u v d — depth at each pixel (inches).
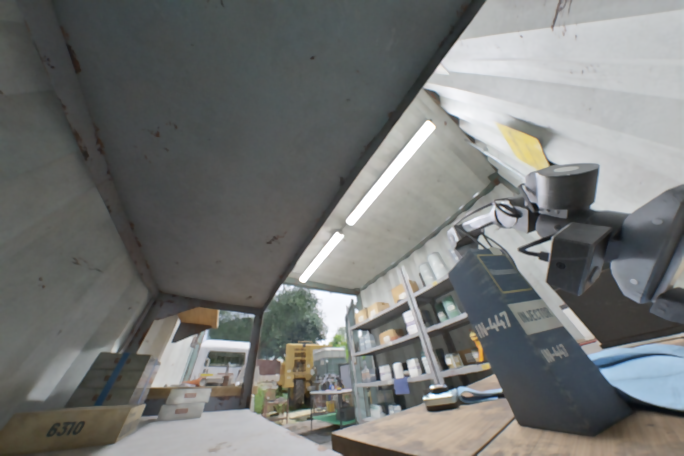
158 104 8.17
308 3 6.37
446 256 81.49
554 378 4.40
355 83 8.79
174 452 6.39
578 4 7.75
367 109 9.83
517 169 41.53
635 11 6.20
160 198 12.31
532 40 11.00
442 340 70.24
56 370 11.26
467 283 8.01
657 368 5.19
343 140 11.09
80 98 7.19
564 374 4.46
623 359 6.71
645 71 8.50
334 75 8.43
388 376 72.28
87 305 11.71
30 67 6.09
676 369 4.66
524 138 24.43
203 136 9.72
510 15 11.15
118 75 7.02
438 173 64.53
